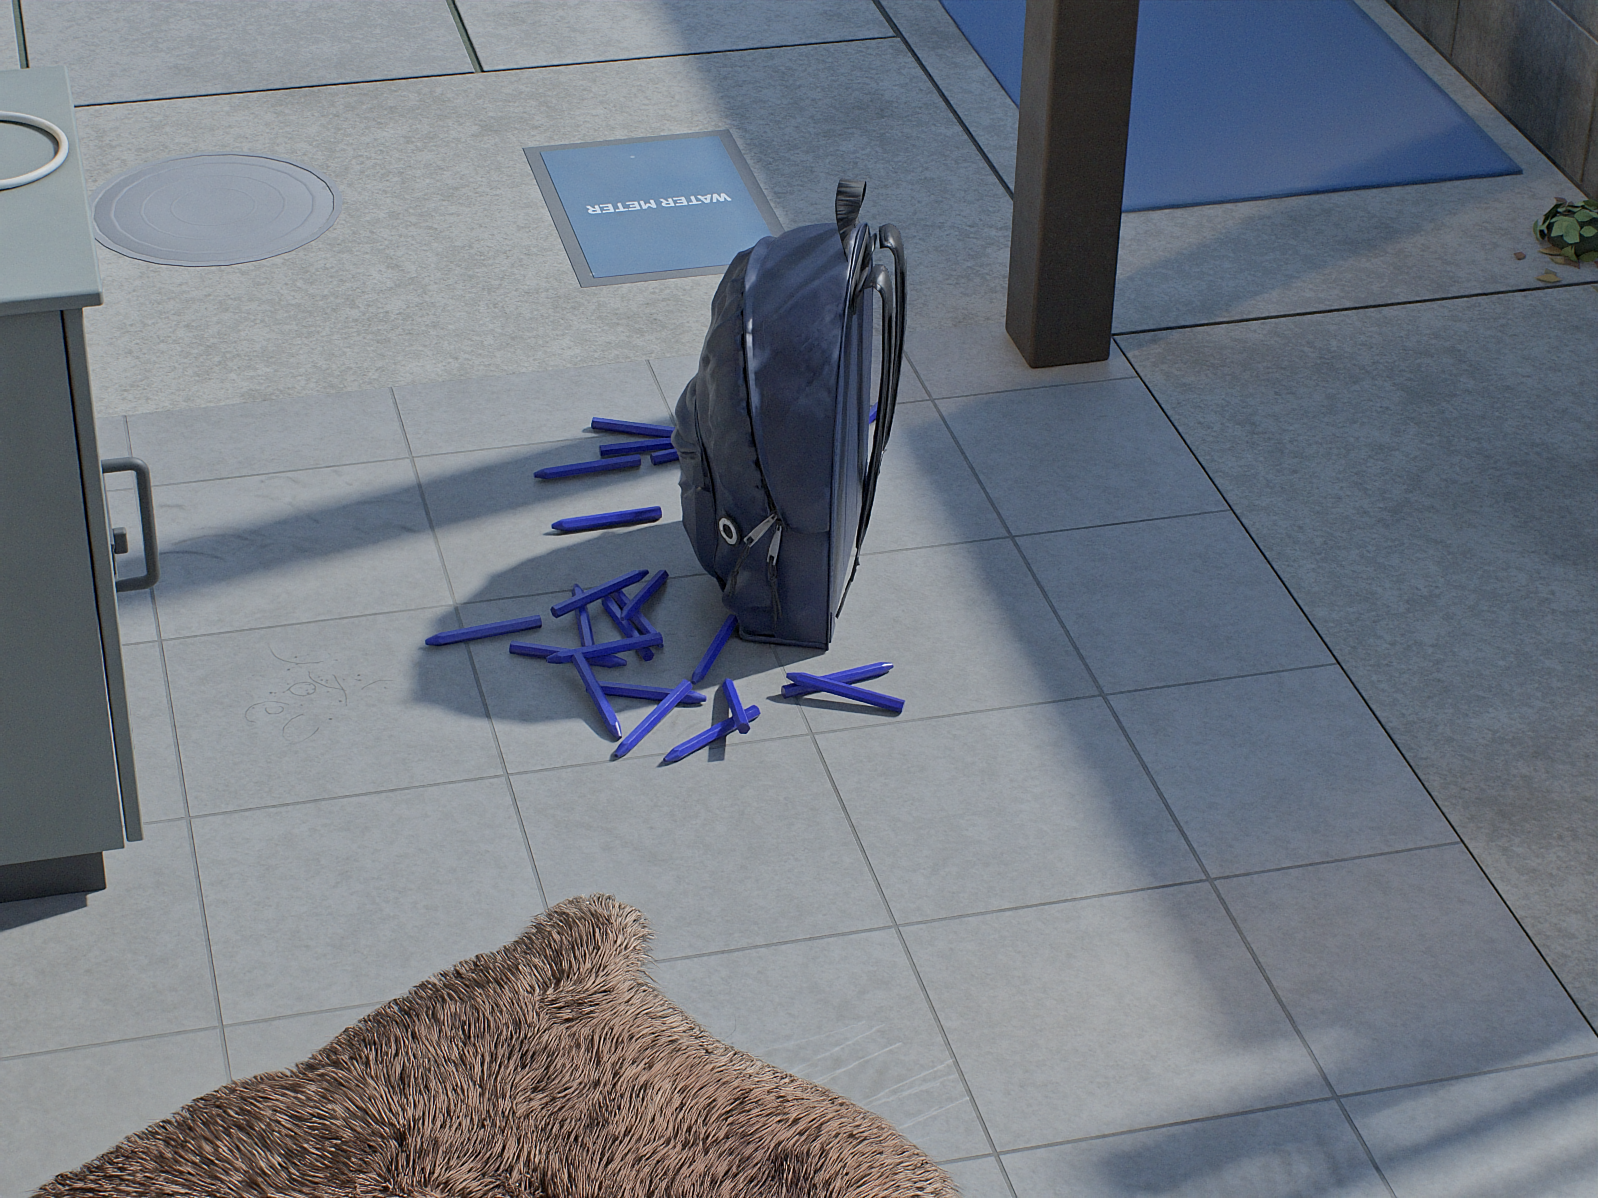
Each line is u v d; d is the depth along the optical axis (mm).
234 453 3504
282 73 4347
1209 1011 2756
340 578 3299
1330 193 4103
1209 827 2975
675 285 3854
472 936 2820
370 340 3724
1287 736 3099
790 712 3116
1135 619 3265
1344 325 3805
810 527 3108
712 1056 2652
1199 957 2817
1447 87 4387
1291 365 3720
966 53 4449
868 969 2794
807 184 4092
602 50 4434
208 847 2919
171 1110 2626
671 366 3687
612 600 3253
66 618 2689
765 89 4334
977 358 3718
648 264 3894
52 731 2747
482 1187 2517
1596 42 4039
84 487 2630
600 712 3090
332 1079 2608
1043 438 3567
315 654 3182
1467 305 3854
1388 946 2835
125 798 2806
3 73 2858
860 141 4202
